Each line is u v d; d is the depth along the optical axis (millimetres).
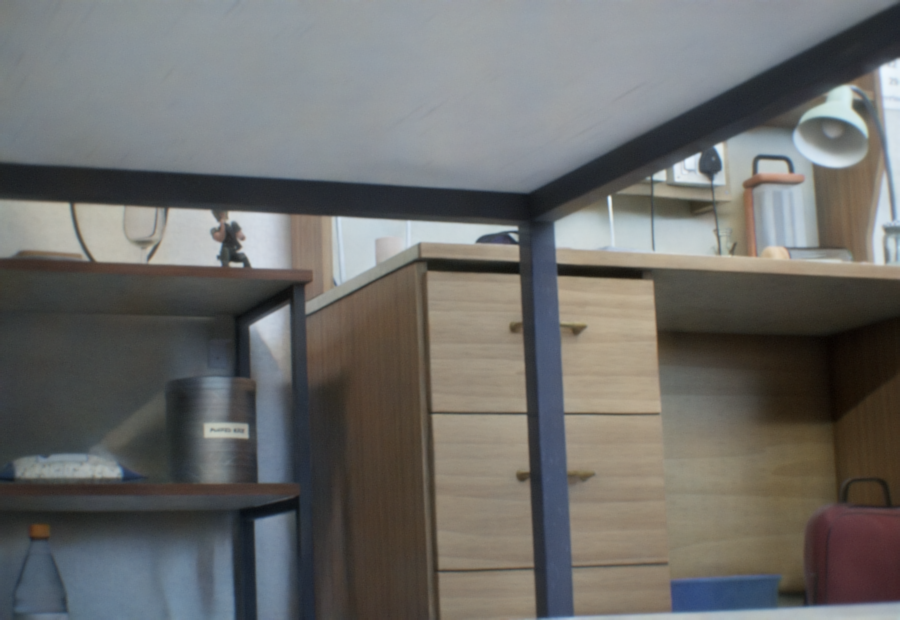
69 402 2871
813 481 3386
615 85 1692
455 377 2525
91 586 2834
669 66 1638
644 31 1535
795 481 3369
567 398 2590
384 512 2633
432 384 2510
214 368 2978
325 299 2886
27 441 2833
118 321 2926
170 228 2989
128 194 1918
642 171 1891
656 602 2593
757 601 2751
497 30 1517
